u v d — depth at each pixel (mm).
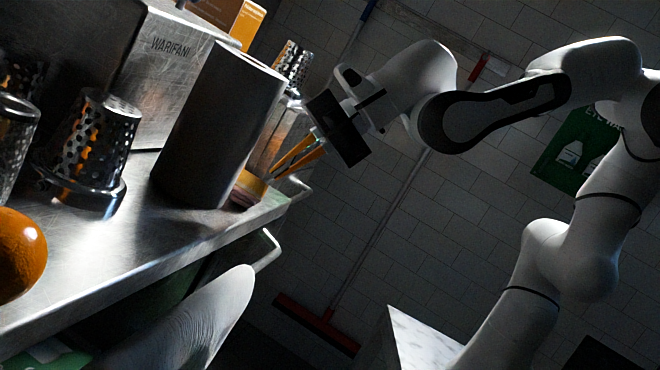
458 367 1157
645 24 2006
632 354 2129
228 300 785
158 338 609
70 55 749
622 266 2104
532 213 2153
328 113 921
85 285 526
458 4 2135
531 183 2143
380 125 935
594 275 992
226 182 855
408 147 2232
